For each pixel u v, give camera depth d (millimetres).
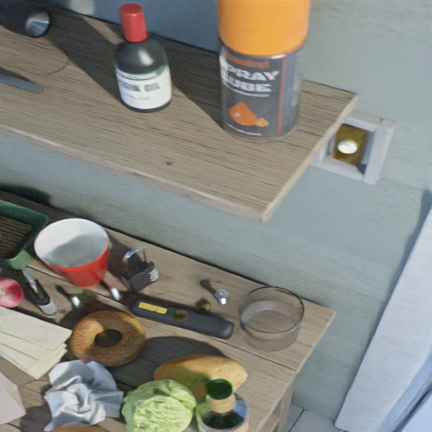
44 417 1147
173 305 1248
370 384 1504
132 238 1324
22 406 1155
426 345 1232
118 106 773
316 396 1744
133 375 1181
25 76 800
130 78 716
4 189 1429
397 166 859
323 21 709
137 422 1019
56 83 793
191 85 787
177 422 1018
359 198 951
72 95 783
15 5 810
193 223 1216
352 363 1457
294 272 1229
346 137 848
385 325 1231
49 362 1172
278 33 607
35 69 806
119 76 725
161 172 724
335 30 725
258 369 1182
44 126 760
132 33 676
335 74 770
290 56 637
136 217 1301
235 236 1194
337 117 758
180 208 1195
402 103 765
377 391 1522
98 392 1142
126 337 1184
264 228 1139
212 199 708
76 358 1200
